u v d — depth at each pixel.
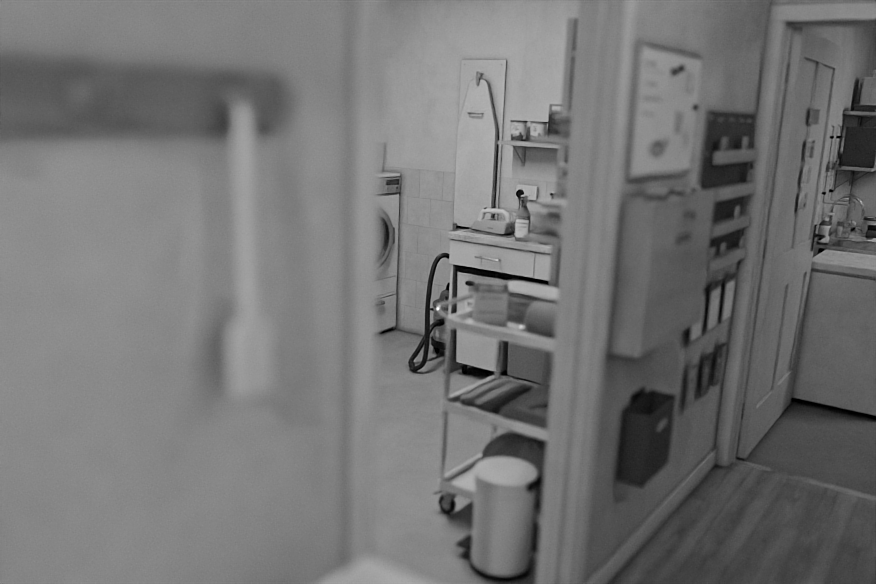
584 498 2.475
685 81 2.619
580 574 2.559
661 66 2.425
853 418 4.471
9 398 0.940
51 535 1.014
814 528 3.233
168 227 1.084
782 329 4.100
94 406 1.036
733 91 3.105
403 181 5.667
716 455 3.794
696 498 3.461
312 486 1.421
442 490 3.208
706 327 3.254
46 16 0.901
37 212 0.931
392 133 5.655
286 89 1.217
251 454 1.284
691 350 3.207
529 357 4.615
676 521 3.256
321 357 1.385
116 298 1.036
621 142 2.255
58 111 0.913
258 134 1.187
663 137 2.536
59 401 0.994
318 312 1.360
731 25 2.953
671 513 3.321
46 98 0.899
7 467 0.951
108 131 0.988
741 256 3.442
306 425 1.382
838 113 5.052
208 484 1.219
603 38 2.186
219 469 1.233
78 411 1.018
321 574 1.484
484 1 5.050
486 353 4.792
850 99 5.341
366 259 1.419
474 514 2.824
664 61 2.439
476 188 5.240
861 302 4.383
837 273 4.441
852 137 5.182
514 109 5.051
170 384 1.130
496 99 5.095
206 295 1.157
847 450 4.026
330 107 1.301
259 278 1.236
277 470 1.340
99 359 1.030
